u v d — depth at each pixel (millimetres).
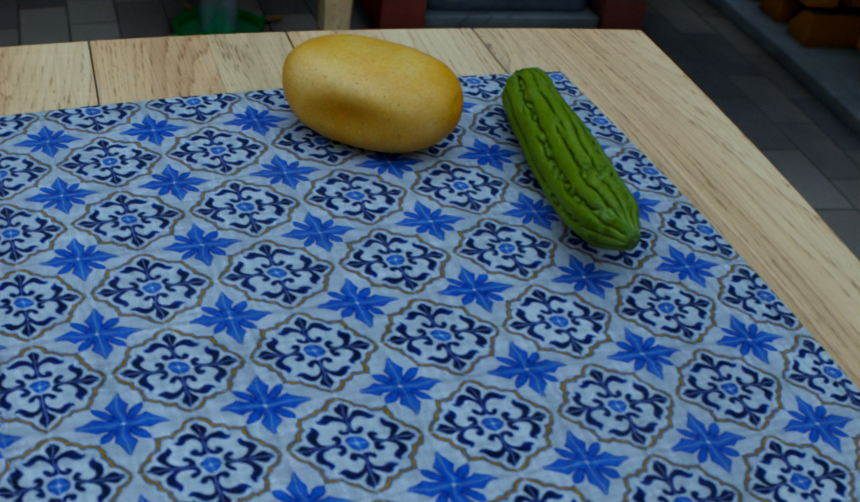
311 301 511
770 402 457
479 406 459
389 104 565
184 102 649
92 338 496
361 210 564
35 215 567
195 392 469
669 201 571
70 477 436
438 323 498
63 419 460
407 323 499
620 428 448
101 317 506
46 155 609
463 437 447
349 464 438
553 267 528
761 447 438
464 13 2368
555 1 2370
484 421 453
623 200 493
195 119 634
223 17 2332
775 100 2179
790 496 418
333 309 507
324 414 458
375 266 530
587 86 667
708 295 512
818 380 467
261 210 565
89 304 513
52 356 488
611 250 538
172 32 2378
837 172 1971
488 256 535
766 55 2341
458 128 625
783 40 2323
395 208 565
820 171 1972
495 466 435
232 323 501
